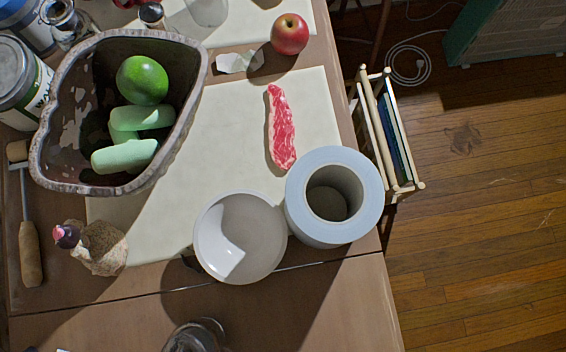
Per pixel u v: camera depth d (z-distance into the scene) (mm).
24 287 611
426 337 1351
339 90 685
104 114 623
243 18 714
